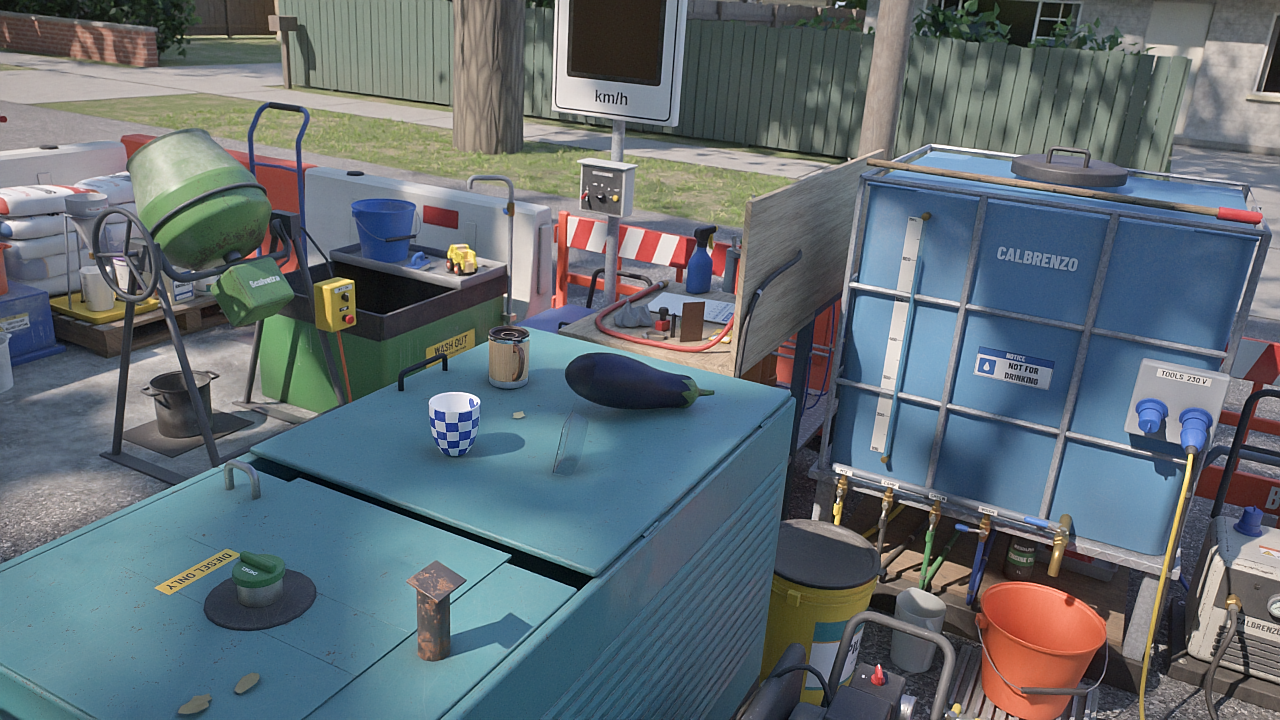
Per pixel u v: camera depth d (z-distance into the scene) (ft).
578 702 4.614
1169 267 8.010
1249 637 8.992
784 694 5.315
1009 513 8.975
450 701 3.756
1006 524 9.158
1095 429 8.655
